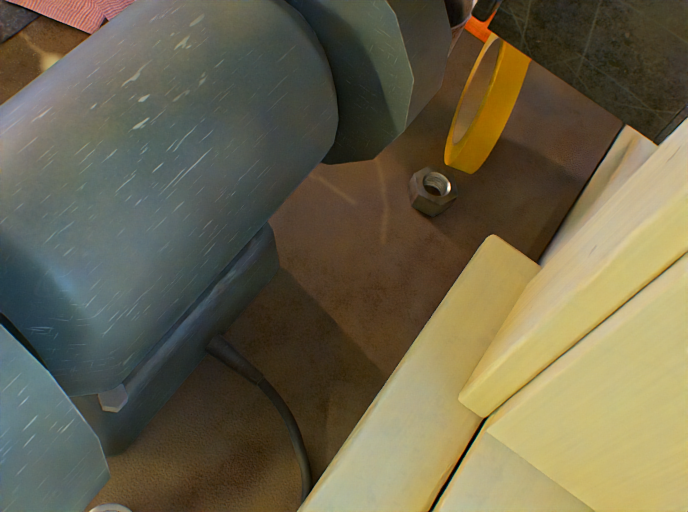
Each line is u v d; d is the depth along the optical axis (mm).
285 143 424
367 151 520
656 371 298
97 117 371
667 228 269
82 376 371
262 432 529
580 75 471
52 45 624
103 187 358
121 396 462
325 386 554
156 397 500
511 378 370
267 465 521
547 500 378
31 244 338
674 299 271
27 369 306
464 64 717
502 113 579
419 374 409
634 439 330
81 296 347
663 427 316
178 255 381
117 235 358
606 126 725
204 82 395
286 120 421
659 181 297
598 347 306
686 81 439
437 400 405
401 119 486
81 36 634
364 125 506
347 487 375
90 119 370
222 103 397
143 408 491
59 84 385
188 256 386
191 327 498
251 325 560
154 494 497
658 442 323
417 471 386
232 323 551
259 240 533
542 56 476
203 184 387
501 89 576
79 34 634
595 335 314
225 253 415
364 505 373
